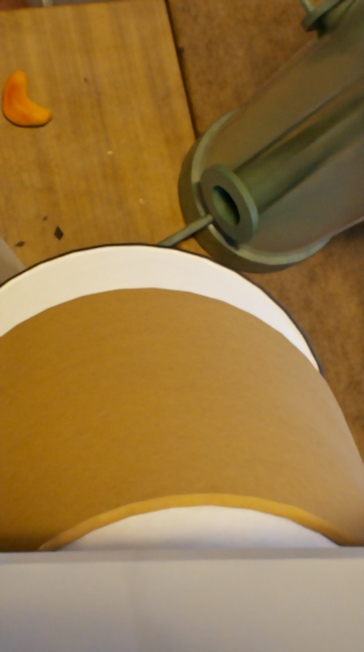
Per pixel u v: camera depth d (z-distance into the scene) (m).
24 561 0.072
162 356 0.140
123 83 0.525
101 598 0.065
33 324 0.158
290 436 0.128
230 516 0.110
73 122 0.515
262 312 0.176
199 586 0.066
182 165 0.523
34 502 0.117
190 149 0.522
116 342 0.144
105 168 0.515
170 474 0.113
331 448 0.134
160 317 0.151
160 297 0.158
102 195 0.513
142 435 0.121
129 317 0.151
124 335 0.146
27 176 0.504
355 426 0.530
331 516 0.114
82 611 0.063
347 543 0.113
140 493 0.111
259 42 0.548
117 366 0.138
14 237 0.498
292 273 0.533
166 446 0.119
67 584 0.067
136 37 0.530
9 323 0.168
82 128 0.515
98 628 0.061
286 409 0.135
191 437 0.120
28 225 0.501
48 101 0.513
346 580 0.067
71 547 0.109
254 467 0.117
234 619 0.062
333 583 0.067
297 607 0.063
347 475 0.130
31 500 0.118
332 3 0.392
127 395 0.130
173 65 0.533
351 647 0.058
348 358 0.535
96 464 0.118
